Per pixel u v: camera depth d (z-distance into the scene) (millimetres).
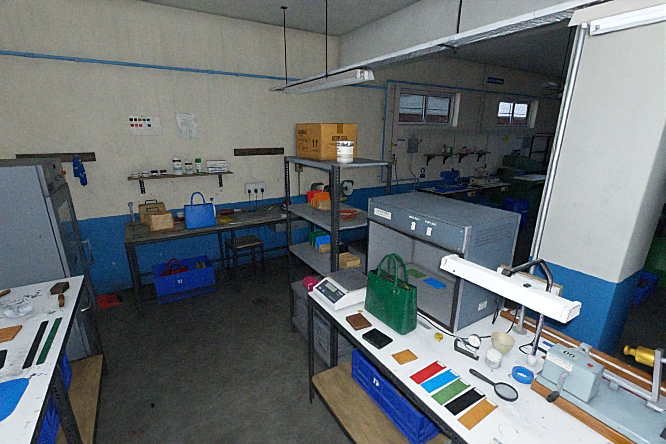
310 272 4173
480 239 1475
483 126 6412
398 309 1538
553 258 2321
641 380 1236
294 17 3564
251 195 4225
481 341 1364
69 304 1806
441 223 1525
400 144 5369
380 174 5309
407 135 5403
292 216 3777
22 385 1232
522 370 1304
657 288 3794
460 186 5748
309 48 4130
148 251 3739
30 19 2768
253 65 3823
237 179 4073
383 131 5046
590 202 2077
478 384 1252
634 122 1838
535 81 6958
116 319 3122
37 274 2101
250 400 2196
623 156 1902
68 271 2188
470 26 2698
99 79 3111
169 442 1899
